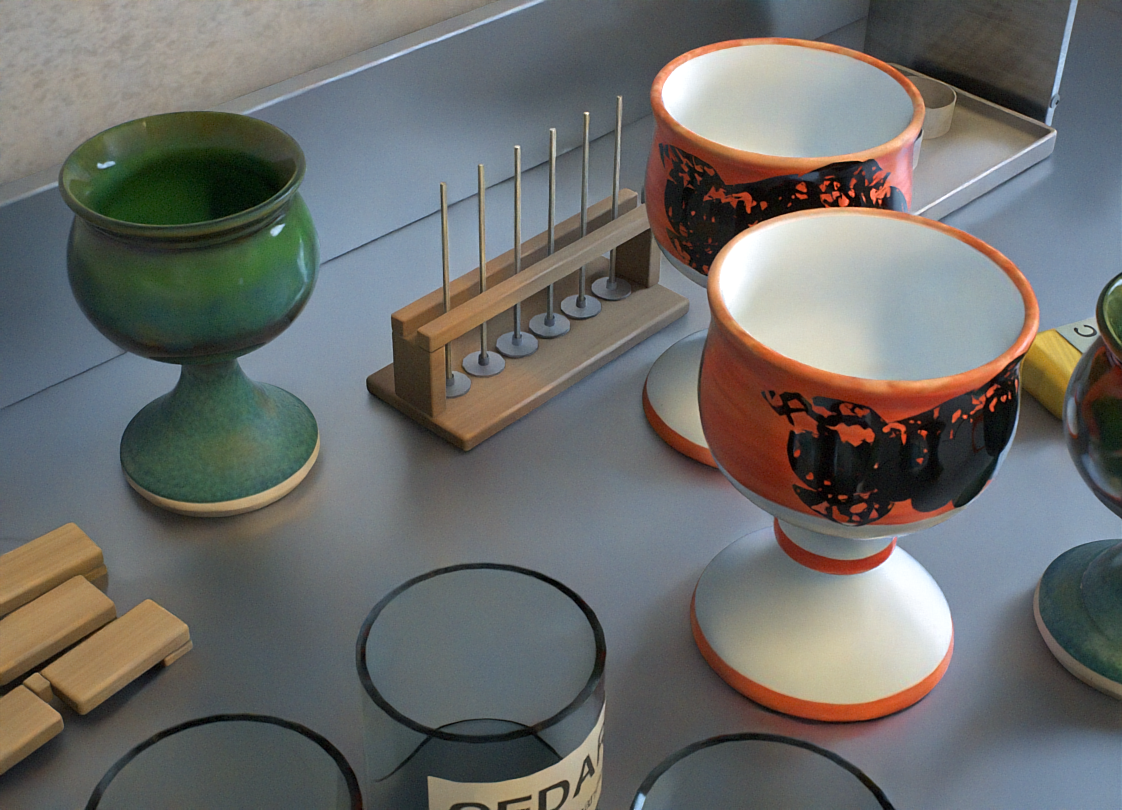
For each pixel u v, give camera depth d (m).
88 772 0.533
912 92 0.608
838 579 0.556
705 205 0.590
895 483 0.485
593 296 0.740
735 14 0.907
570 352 0.706
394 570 0.609
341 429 0.675
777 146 0.668
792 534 0.551
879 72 0.627
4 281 0.654
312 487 0.646
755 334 0.557
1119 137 0.882
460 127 0.796
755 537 0.597
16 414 0.680
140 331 0.570
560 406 0.689
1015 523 0.634
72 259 0.579
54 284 0.672
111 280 0.565
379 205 0.781
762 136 0.666
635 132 0.879
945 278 0.537
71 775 0.532
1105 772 0.538
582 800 0.488
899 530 0.502
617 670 0.571
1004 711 0.558
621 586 0.604
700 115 0.649
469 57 0.779
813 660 0.551
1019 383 0.501
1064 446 0.672
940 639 0.567
